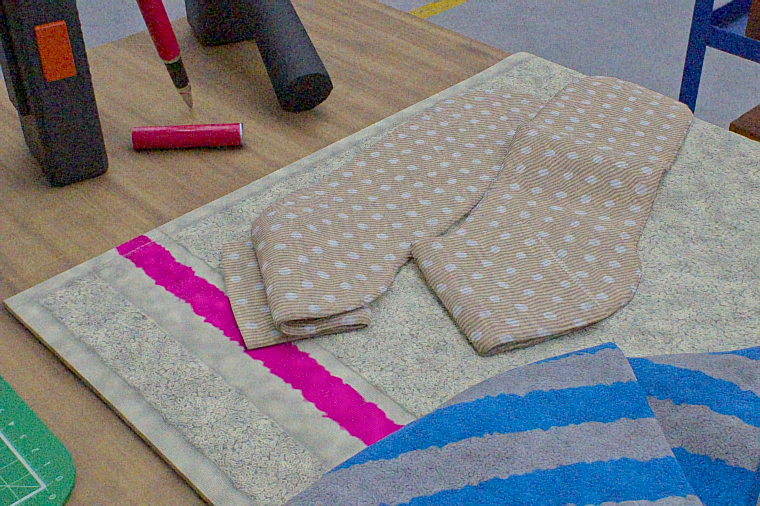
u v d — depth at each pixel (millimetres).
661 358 414
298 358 441
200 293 480
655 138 582
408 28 732
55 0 510
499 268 479
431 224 516
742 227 516
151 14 560
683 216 525
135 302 475
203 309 470
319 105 639
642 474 368
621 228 510
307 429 407
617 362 410
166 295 479
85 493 388
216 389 427
